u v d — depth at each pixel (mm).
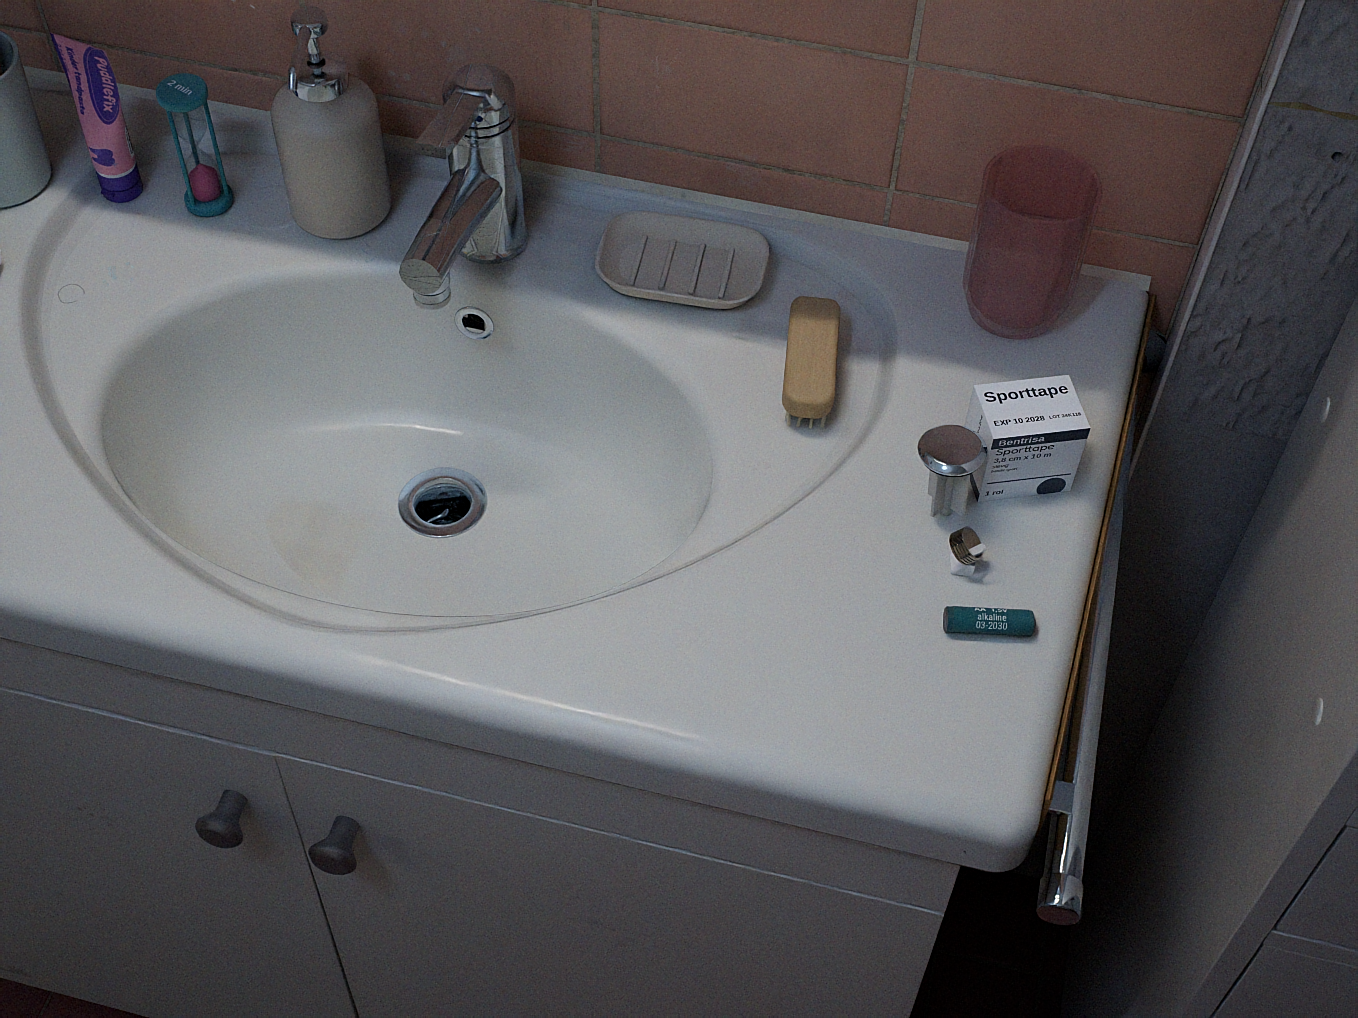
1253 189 1035
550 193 1196
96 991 1504
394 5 1124
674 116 1136
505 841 1065
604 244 1144
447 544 1170
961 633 965
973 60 1045
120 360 1105
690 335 1120
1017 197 1116
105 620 965
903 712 932
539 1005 1265
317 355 1201
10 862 1311
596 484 1196
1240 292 1099
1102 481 1040
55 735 1111
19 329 1094
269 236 1169
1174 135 1050
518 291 1148
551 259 1161
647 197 1184
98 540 993
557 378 1183
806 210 1170
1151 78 1023
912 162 1116
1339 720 899
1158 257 1125
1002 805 899
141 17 1186
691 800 945
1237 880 1050
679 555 1010
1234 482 1233
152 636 962
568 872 1077
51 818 1222
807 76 1084
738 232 1159
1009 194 1116
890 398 1073
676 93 1121
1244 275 1086
